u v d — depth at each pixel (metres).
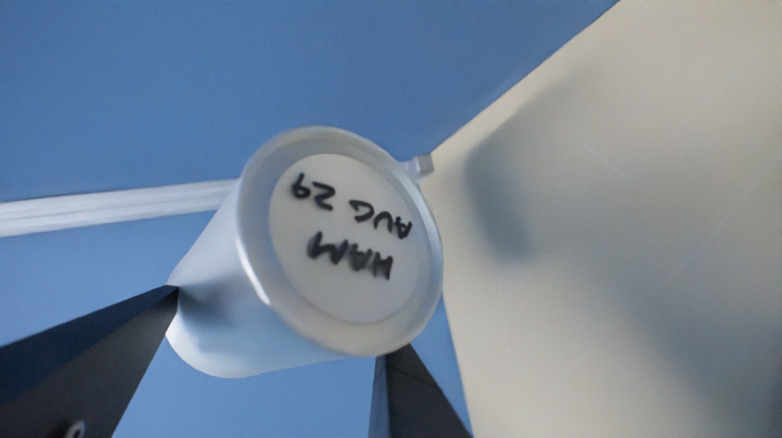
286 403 0.290
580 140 0.182
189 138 0.198
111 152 0.195
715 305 0.138
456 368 0.348
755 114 0.119
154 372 0.263
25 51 0.113
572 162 0.189
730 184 0.128
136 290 0.267
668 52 0.139
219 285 0.096
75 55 0.119
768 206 0.119
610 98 0.164
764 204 0.120
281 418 0.287
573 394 0.215
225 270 0.091
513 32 0.160
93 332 0.097
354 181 0.117
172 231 0.281
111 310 0.109
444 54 0.166
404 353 0.116
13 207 0.234
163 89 0.148
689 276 0.145
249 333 0.098
